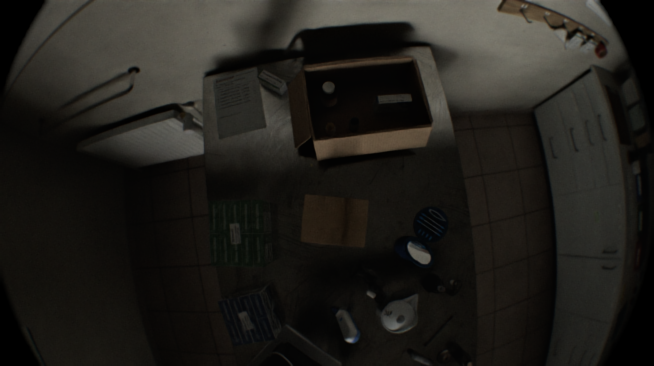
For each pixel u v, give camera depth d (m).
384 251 0.825
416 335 0.792
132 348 1.393
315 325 0.808
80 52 0.550
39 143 0.899
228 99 0.890
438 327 0.792
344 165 0.855
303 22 0.746
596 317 0.944
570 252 1.364
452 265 0.812
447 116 0.861
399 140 0.764
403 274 0.815
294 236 0.838
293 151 0.865
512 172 1.724
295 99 0.796
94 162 1.420
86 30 0.479
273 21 0.719
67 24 0.403
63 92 0.689
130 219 1.753
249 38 0.779
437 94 0.870
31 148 0.829
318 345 0.800
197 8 0.590
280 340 0.791
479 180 1.728
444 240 0.821
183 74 0.888
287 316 0.813
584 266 1.193
